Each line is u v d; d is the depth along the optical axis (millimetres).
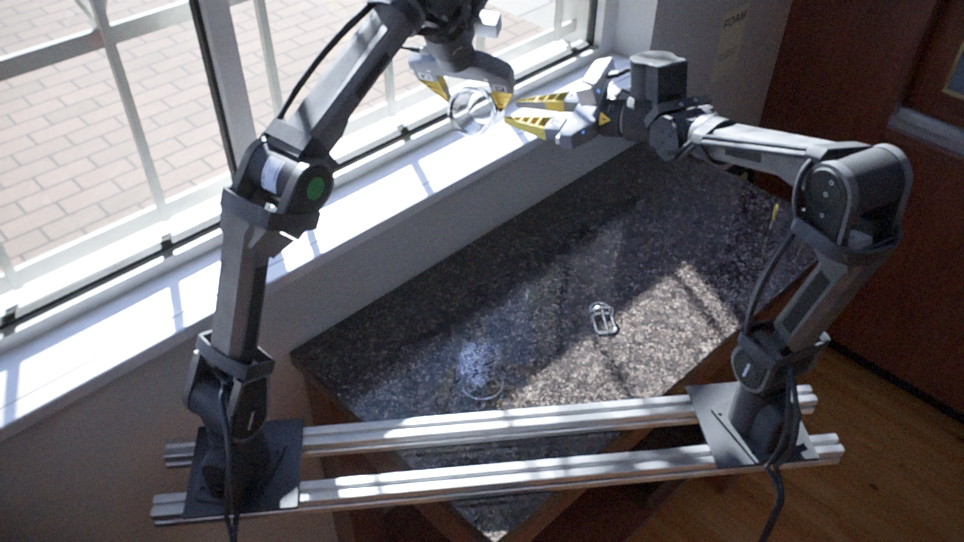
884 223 843
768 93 2038
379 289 1327
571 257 1413
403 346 1252
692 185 1576
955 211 1833
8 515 1022
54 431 1008
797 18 1891
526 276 1375
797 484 2016
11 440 971
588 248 1431
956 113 1787
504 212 1473
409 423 1105
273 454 1052
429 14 950
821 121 1969
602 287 1357
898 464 2064
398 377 1206
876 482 2023
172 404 1127
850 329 2192
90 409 1031
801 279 1412
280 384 1269
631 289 1354
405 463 1100
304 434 1091
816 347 979
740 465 1056
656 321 1300
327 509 1032
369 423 1104
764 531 1072
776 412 1027
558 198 1539
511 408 1166
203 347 928
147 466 1152
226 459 960
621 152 1657
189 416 1162
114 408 1058
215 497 1003
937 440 2121
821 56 1892
